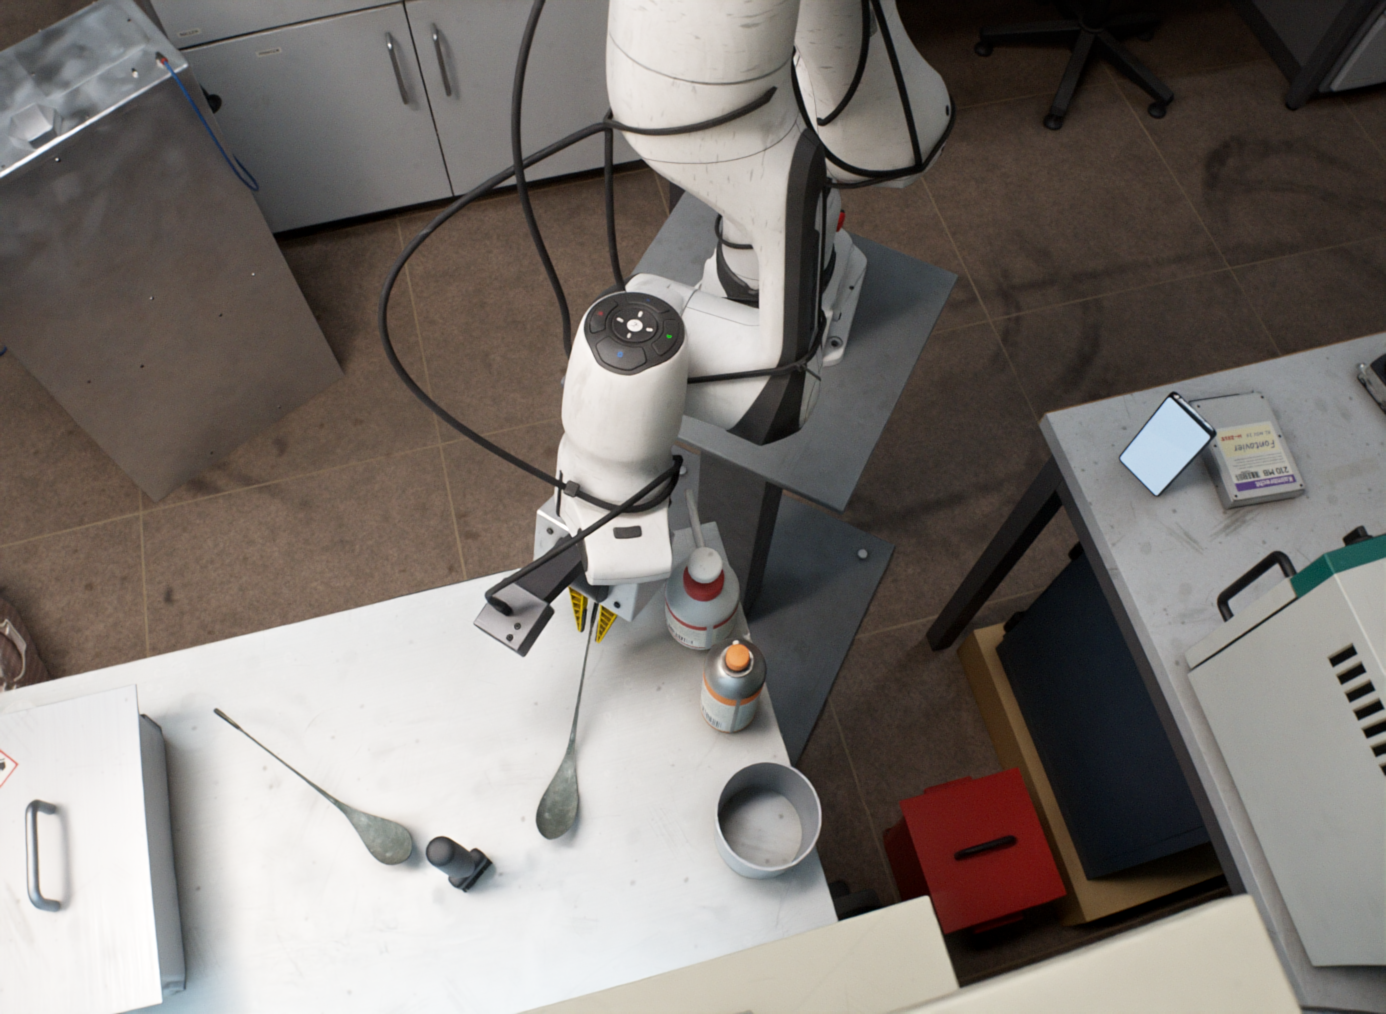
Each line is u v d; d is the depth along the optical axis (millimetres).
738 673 843
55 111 1376
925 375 2197
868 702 1892
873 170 775
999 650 1795
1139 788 1411
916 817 1548
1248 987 240
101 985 785
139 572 1991
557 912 898
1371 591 860
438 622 1011
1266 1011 238
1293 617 935
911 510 2060
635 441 725
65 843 832
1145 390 1308
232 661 993
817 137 702
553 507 850
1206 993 240
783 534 2022
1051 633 1579
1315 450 1273
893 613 1967
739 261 1012
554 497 820
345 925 891
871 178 856
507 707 976
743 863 825
